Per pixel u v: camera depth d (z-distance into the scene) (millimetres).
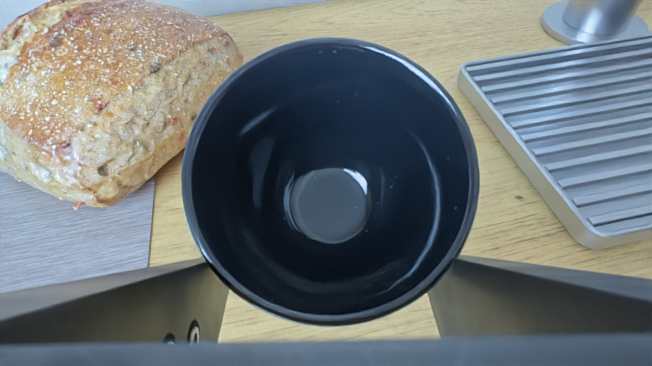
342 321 95
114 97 259
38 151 246
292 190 156
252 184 138
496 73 383
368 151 149
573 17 425
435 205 115
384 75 118
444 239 103
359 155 153
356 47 114
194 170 107
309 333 230
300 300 102
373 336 227
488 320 77
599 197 261
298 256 140
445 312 104
